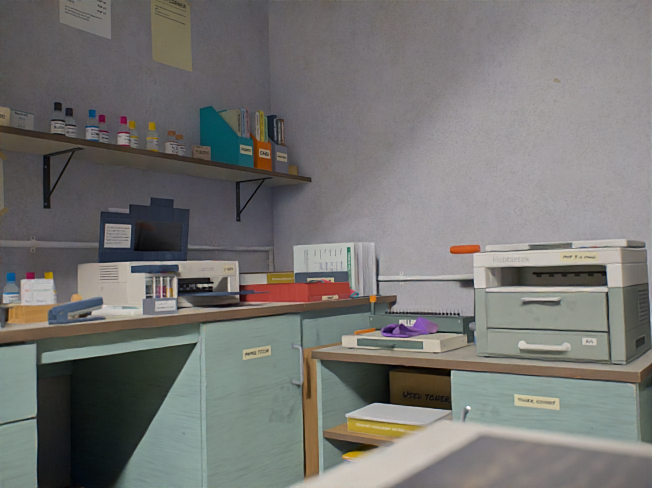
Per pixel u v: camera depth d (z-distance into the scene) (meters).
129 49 2.486
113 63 2.424
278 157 2.816
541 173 2.380
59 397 2.183
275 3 3.152
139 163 2.384
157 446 1.940
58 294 2.198
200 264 2.129
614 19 2.244
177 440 1.890
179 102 2.680
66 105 2.256
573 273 2.040
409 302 2.688
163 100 2.611
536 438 0.516
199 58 2.784
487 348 1.891
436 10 2.644
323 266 2.592
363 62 2.846
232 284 2.246
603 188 2.253
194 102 2.748
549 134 2.366
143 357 1.987
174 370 1.904
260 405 2.015
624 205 2.212
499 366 1.801
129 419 2.020
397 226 2.729
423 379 2.334
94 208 2.328
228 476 1.888
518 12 2.443
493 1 2.502
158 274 1.940
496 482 0.409
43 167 2.168
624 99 2.219
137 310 1.784
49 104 2.204
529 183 2.405
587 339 1.728
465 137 2.558
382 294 2.764
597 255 1.731
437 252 2.618
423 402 2.332
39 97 2.176
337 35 2.931
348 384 2.327
